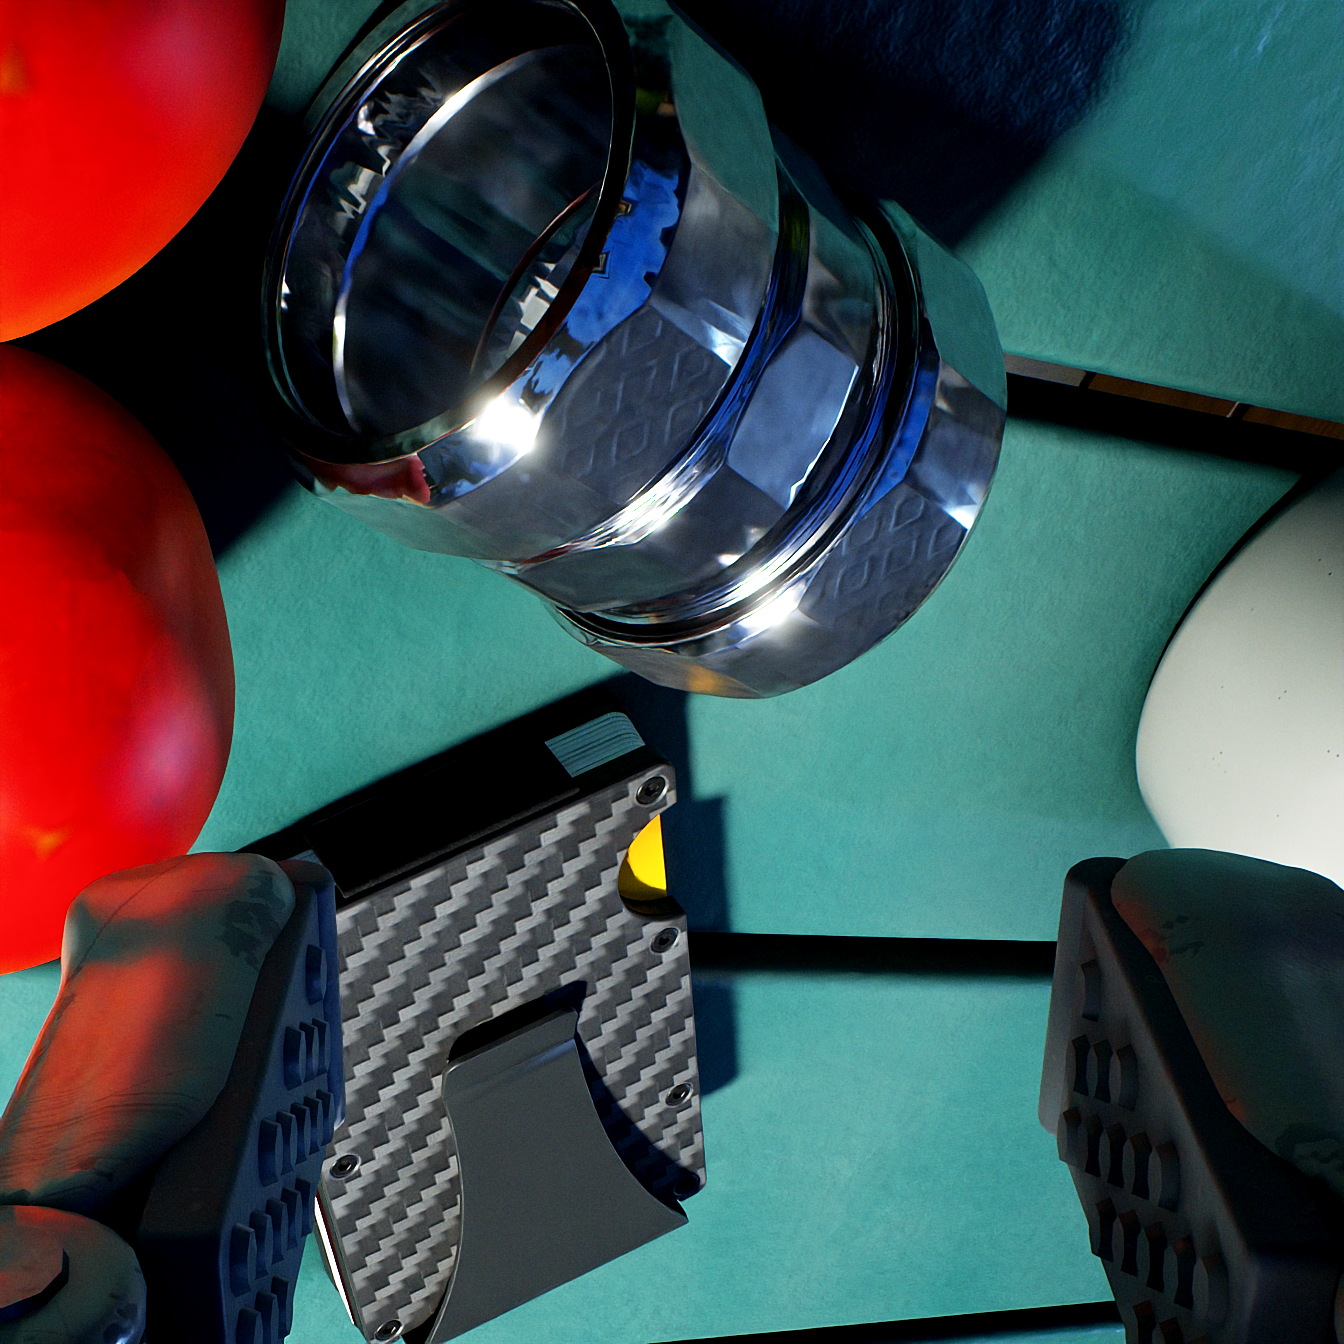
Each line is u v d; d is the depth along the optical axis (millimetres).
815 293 218
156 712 209
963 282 239
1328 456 343
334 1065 133
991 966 386
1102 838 370
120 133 170
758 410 219
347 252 236
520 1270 341
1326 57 284
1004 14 260
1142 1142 112
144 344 241
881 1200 413
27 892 211
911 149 266
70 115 166
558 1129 326
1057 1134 128
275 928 123
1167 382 309
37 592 201
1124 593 333
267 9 177
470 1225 330
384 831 290
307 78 230
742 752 320
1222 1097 107
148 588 207
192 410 248
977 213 277
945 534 237
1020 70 266
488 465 209
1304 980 115
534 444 207
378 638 280
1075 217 283
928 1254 433
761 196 210
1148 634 341
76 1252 98
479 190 240
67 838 208
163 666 209
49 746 203
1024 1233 443
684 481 220
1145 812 370
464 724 295
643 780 292
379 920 288
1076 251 287
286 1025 117
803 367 220
